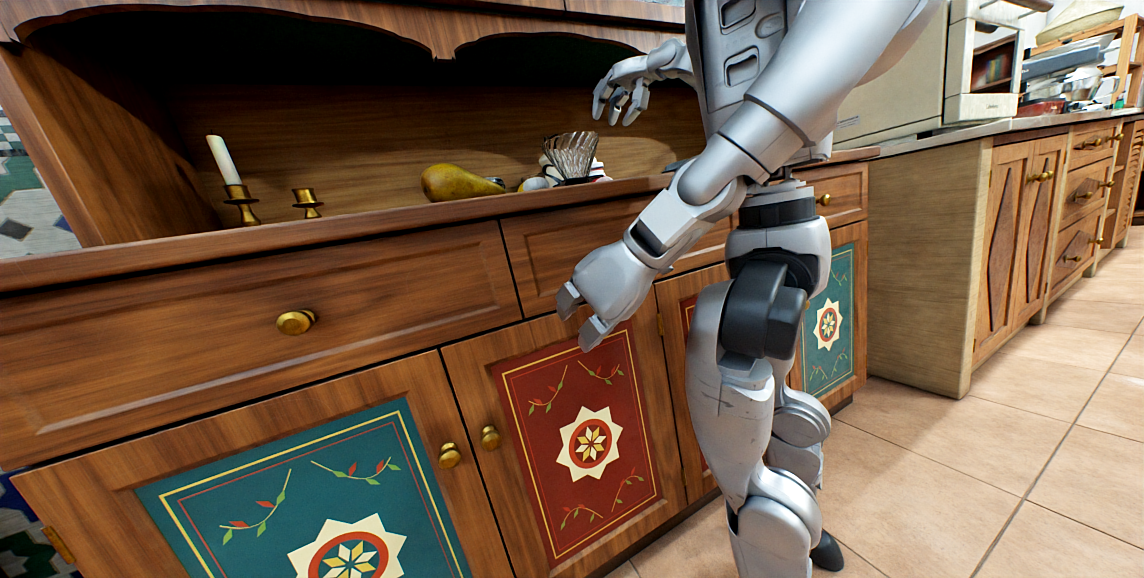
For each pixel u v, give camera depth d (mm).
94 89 458
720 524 739
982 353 1020
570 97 929
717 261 655
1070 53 1452
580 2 610
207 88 616
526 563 547
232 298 347
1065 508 645
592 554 609
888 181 982
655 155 1082
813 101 200
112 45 485
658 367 621
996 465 758
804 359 851
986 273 942
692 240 279
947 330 957
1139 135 1715
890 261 1032
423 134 781
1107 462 719
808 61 197
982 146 806
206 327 342
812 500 401
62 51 429
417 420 446
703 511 777
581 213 509
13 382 290
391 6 504
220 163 553
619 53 787
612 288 319
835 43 188
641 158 1060
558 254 506
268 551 392
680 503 700
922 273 971
